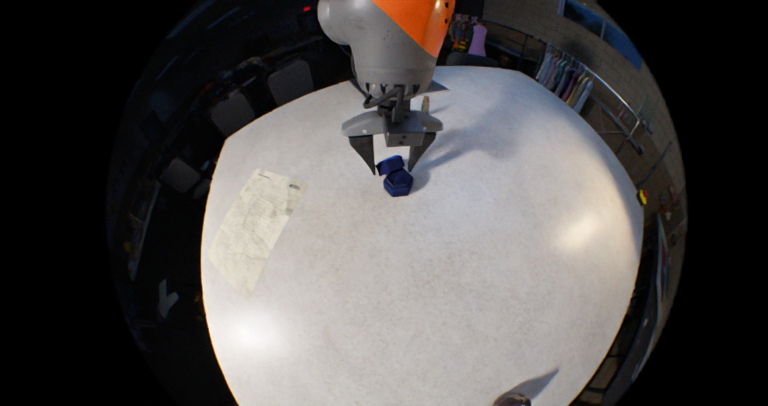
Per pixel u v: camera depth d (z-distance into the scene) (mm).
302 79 941
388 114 188
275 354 195
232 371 153
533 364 171
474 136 414
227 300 230
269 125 495
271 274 263
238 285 248
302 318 231
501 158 378
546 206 313
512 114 487
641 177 818
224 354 169
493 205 318
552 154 397
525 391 144
